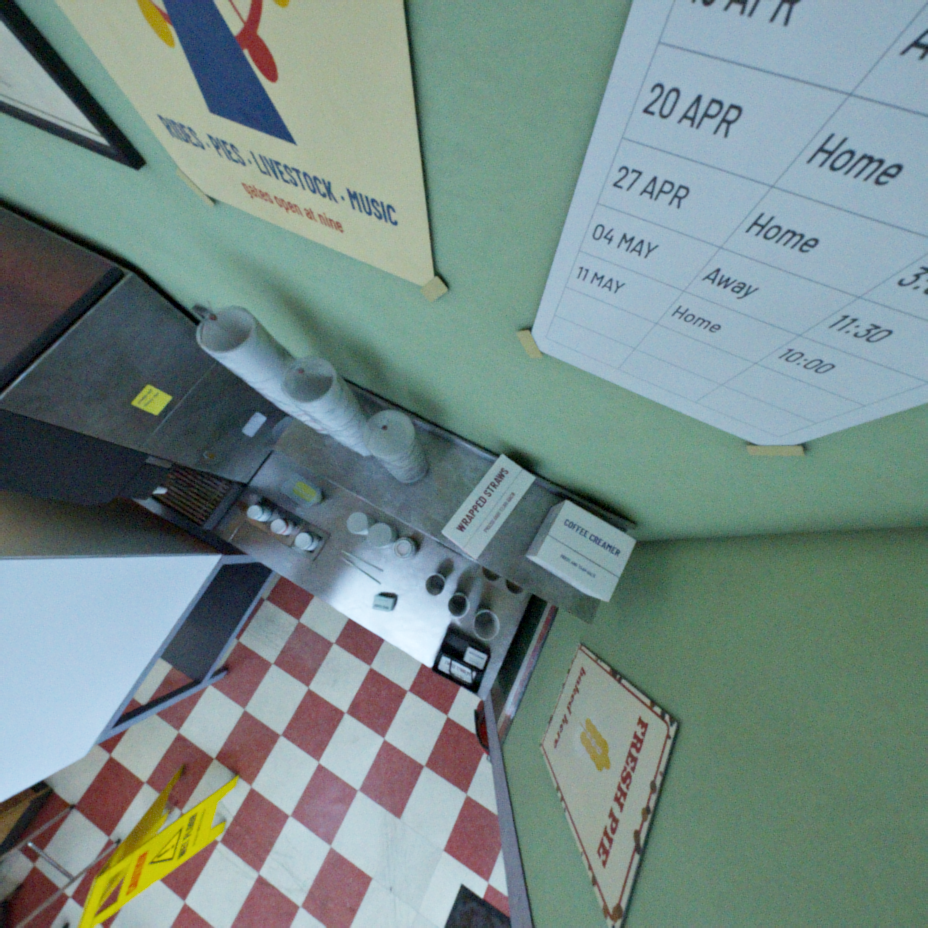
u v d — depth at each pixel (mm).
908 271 155
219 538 2046
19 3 277
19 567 820
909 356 186
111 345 816
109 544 1084
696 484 432
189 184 380
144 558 1133
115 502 1455
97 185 514
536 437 549
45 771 1141
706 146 152
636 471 482
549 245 238
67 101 344
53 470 827
